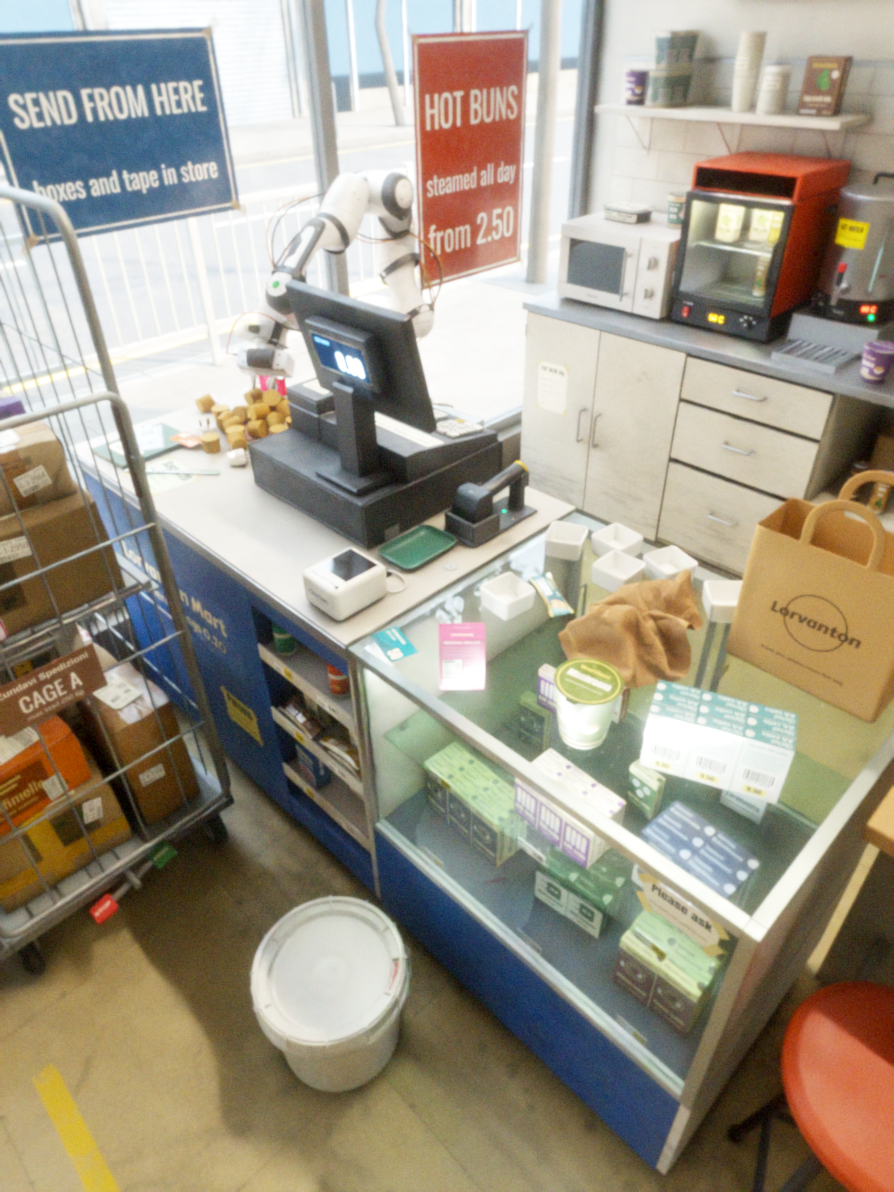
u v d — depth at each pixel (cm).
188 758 191.4
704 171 246.7
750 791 108.1
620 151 301.5
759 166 239.6
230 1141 155.1
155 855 184.1
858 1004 113.2
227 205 219.0
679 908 102.5
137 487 145.7
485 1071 164.4
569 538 160.4
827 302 246.0
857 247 233.1
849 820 108.1
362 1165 151.4
